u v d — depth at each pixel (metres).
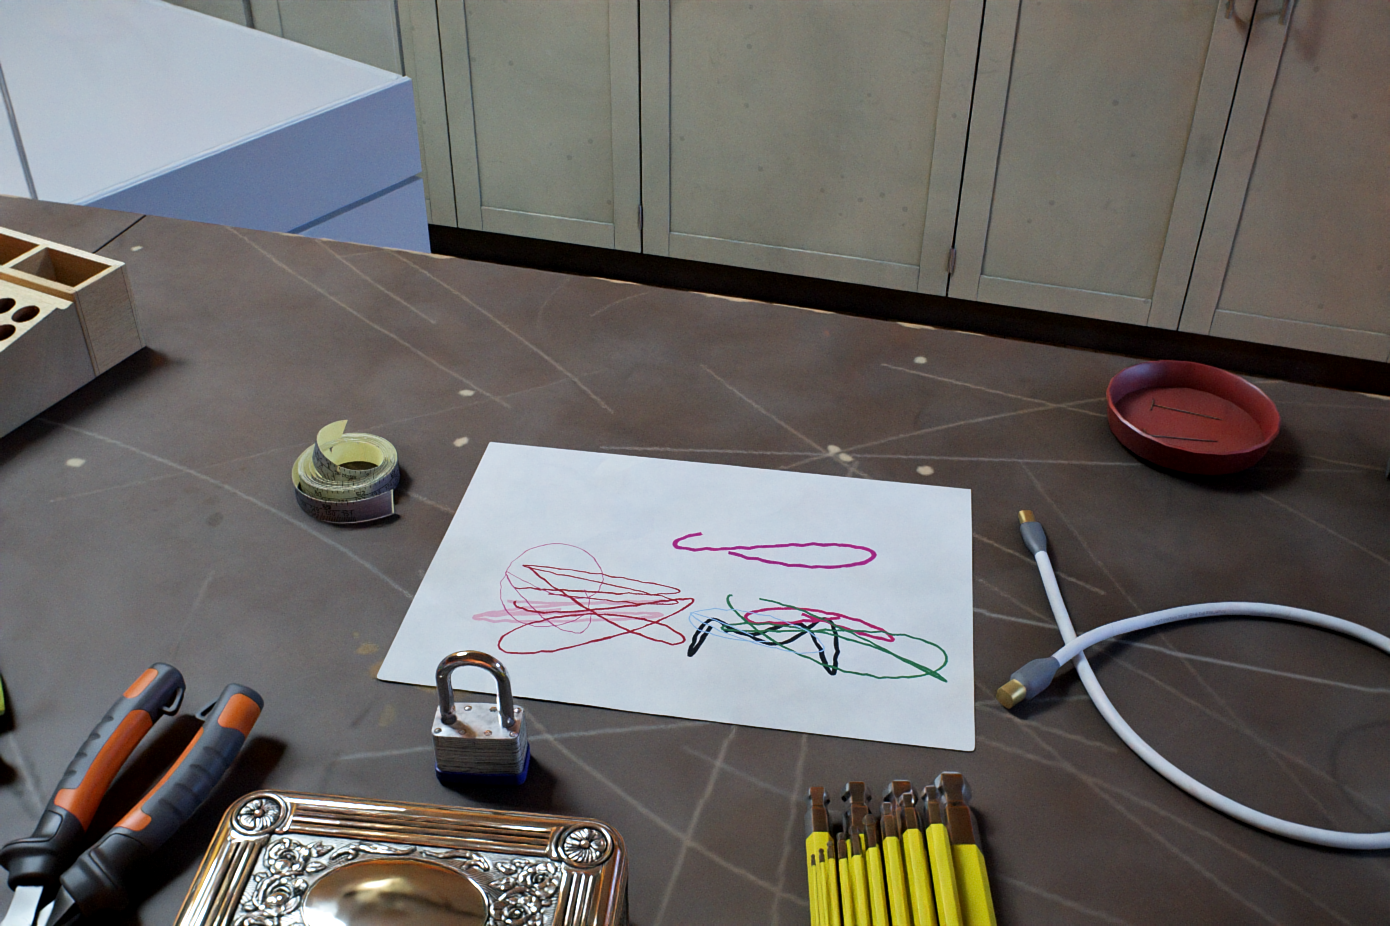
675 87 2.496
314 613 0.716
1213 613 0.717
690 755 0.639
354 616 0.714
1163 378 0.891
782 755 0.640
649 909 0.569
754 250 2.640
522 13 2.493
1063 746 0.646
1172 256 2.414
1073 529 0.781
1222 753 0.643
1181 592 0.737
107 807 0.608
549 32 2.501
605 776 0.628
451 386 0.896
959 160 2.422
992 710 0.665
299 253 1.048
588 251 2.824
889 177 2.482
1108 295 2.490
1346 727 0.657
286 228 1.796
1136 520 0.789
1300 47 2.157
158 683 0.631
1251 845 0.599
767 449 0.842
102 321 0.891
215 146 1.681
